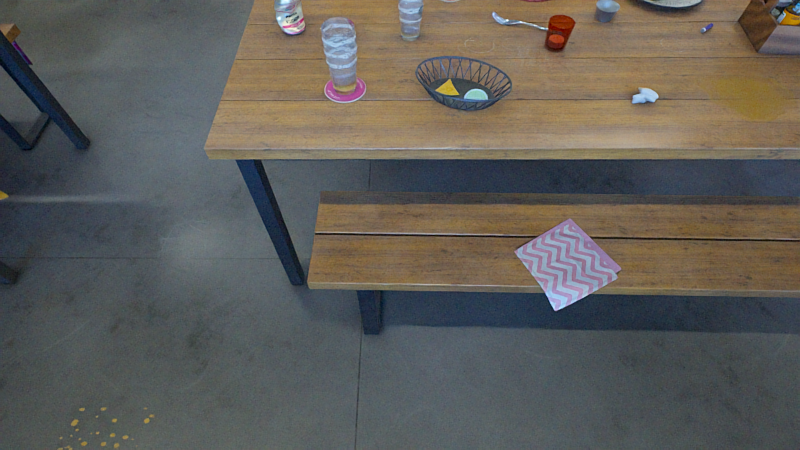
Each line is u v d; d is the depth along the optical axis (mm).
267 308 1572
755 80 1082
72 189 1890
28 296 1611
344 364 1457
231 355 1479
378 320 1520
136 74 2322
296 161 1963
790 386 1399
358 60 1147
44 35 2531
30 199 1863
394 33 1212
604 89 1071
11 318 1564
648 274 1125
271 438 1335
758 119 1006
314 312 1561
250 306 1577
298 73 1121
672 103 1040
